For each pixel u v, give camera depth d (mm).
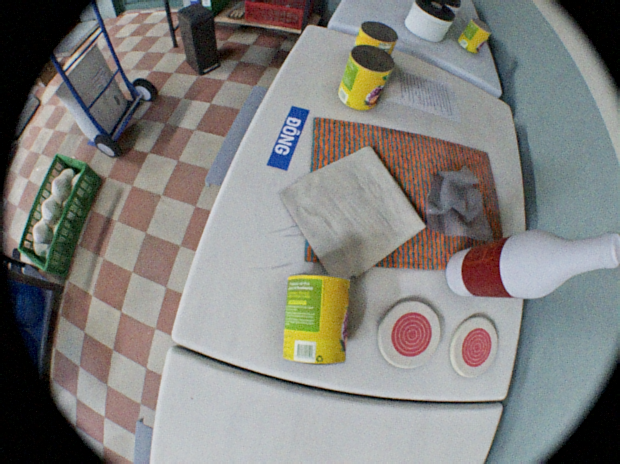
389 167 461
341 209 419
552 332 407
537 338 443
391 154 471
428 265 420
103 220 1154
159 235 1194
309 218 409
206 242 380
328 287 315
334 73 518
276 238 399
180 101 1433
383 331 373
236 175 418
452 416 353
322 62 524
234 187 412
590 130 391
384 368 366
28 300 833
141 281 1114
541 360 406
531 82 623
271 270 385
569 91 455
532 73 615
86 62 890
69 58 1433
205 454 282
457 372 375
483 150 526
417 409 352
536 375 400
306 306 308
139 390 949
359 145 466
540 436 303
